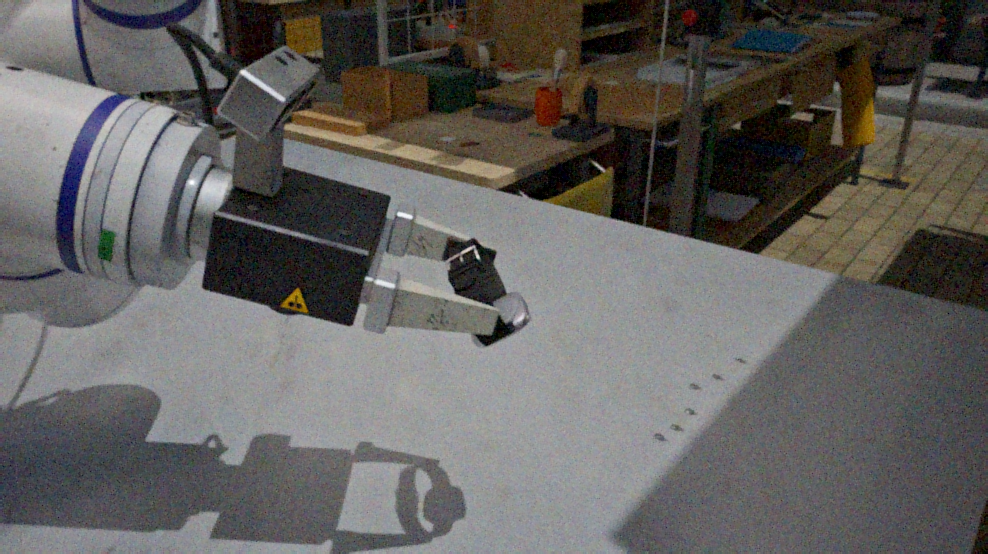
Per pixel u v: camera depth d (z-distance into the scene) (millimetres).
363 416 701
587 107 1659
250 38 5131
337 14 2562
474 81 1896
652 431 684
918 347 818
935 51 6147
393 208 1178
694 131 1673
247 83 377
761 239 3178
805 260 2994
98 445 661
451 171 1473
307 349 805
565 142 1635
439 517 586
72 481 620
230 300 903
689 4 1575
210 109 476
